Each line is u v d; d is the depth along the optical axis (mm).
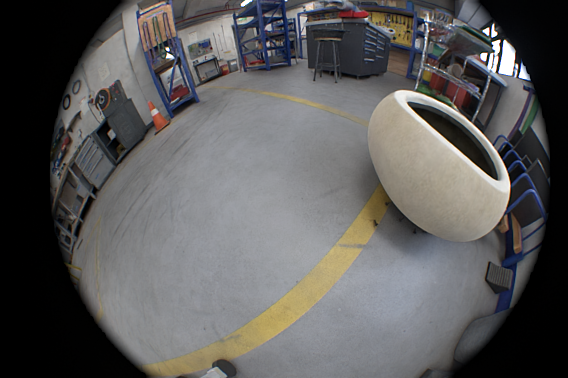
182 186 562
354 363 124
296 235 404
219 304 260
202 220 445
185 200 507
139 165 787
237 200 495
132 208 478
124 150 1025
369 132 346
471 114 866
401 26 1609
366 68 1478
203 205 487
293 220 436
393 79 1918
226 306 259
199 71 3289
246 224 434
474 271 169
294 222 431
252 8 1402
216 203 491
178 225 428
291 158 614
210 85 2726
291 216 445
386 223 395
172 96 1683
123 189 605
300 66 2613
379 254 337
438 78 807
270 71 2439
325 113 873
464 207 126
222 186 543
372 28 1020
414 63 2094
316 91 1201
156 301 201
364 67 1431
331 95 1111
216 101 1415
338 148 637
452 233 155
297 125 790
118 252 270
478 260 185
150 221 431
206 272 323
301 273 331
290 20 3372
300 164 587
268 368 127
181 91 1773
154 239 375
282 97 1141
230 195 512
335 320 234
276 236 405
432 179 172
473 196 113
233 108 1116
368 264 325
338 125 767
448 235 166
